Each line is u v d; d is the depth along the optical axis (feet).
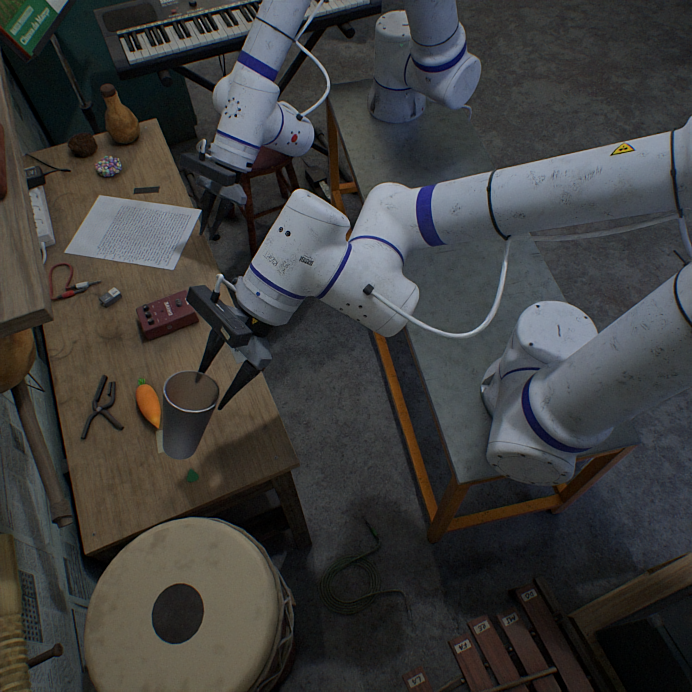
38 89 7.649
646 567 5.591
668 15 10.908
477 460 4.147
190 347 4.217
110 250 4.744
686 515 5.853
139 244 4.770
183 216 4.939
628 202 2.384
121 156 5.380
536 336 3.619
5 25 4.898
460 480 4.070
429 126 6.188
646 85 9.744
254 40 4.294
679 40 10.450
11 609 2.159
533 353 3.569
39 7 5.243
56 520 2.691
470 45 10.492
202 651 2.686
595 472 4.758
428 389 4.466
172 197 5.070
